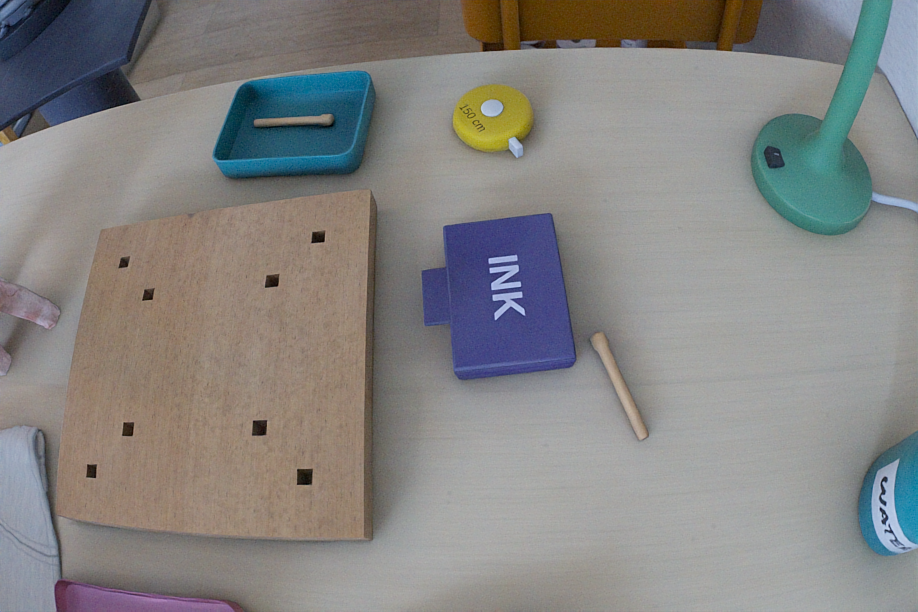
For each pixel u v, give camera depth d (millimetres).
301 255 339
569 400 307
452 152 384
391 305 342
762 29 668
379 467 303
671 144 370
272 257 341
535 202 361
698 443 289
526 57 416
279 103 419
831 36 483
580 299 331
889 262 317
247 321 325
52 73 551
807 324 308
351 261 334
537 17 586
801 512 265
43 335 363
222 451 294
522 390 312
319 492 280
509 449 300
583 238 347
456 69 418
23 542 291
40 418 335
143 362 321
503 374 313
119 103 839
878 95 377
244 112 416
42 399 341
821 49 515
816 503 266
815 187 323
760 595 251
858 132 362
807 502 267
